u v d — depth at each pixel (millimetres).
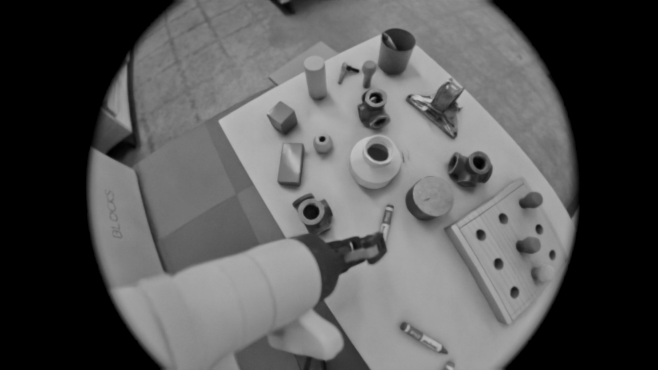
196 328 107
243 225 929
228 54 1234
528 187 399
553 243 364
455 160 440
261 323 145
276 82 799
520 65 1173
